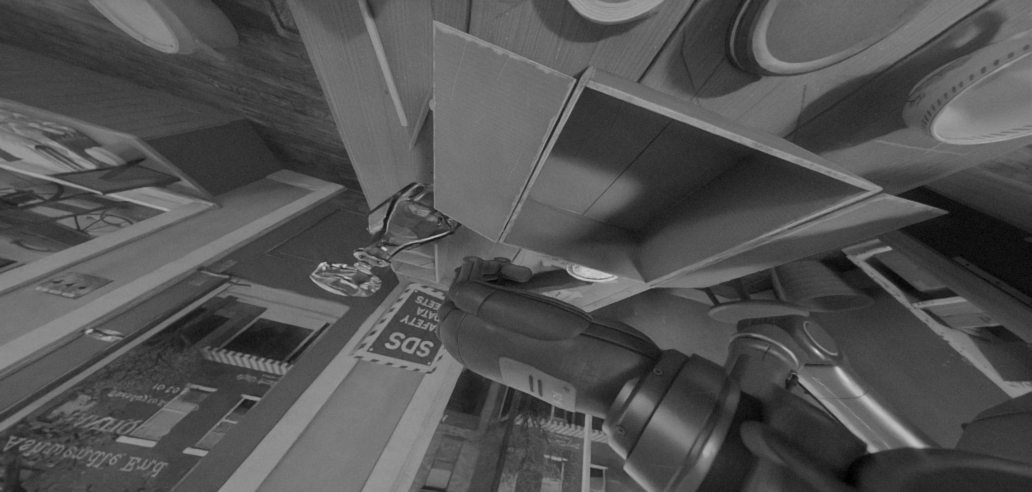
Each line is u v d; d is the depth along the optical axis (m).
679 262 0.251
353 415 0.887
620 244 0.328
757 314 1.002
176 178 1.213
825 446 0.063
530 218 0.314
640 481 0.078
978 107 0.167
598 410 0.100
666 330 1.600
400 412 0.930
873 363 1.215
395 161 0.341
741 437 0.071
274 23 0.894
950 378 1.016
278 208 1.441
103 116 1.068
